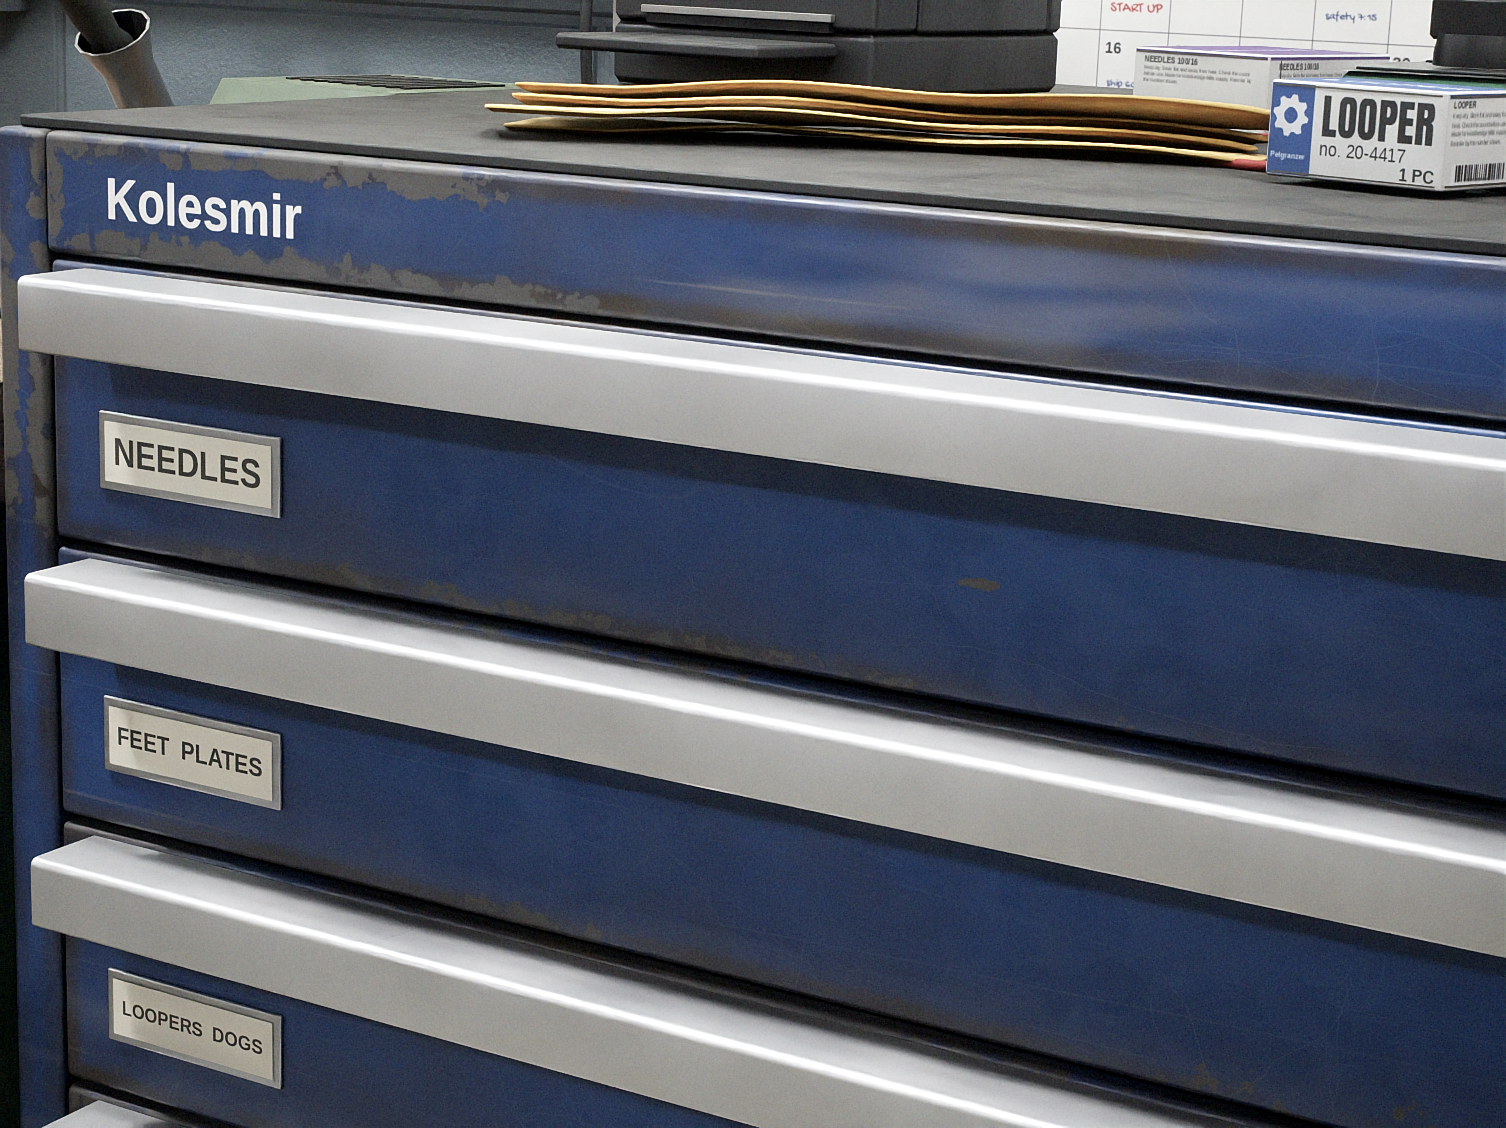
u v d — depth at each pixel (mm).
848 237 757
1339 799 708
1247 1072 740
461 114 986
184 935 889
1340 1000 723
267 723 895
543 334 792
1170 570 726
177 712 912
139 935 899
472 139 874
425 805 868
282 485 875
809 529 780
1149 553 728
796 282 768
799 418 740
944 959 782
